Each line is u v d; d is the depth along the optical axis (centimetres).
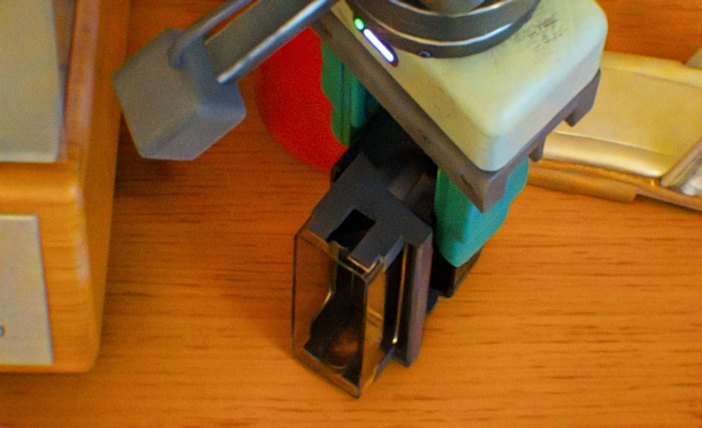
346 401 64.8
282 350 65.9
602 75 72.0
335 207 61.4
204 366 65.3
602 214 70.4
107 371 64.9
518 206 70.3
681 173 69.1
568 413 65.2
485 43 51.7
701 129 71.2
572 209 70.4
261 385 65.0
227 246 68.3
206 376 65.0
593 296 68.2
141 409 64.1
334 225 60.9
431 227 62.6
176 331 66.0
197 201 69.4
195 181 70.0
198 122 49.3
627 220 70.3
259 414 64.3
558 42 52.5
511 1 49.8
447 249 62.9
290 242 68.6
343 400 64.9
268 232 68.8
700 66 72.8
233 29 50.3
